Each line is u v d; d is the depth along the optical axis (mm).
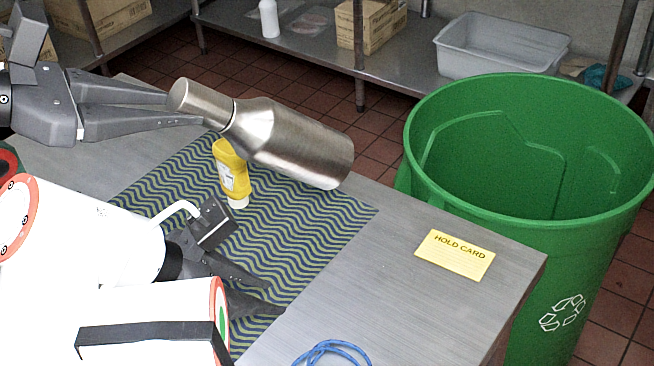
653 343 2014
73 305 497
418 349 1006
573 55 2897
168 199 1308
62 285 509
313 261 1158
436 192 1467
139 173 1380
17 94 550
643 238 2352
